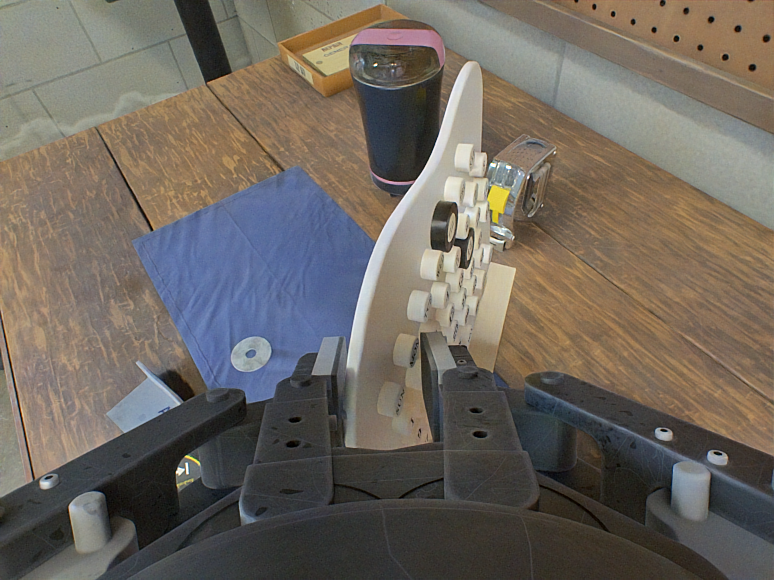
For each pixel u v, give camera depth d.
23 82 1.479
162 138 0.742
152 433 0.103
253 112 0.762
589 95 0.647
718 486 0.081
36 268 0.595
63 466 0.092
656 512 0.083
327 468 0.073
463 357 0.151
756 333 0.456
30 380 0.497
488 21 0.734
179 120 0.768
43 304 0.558
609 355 0.455
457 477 0.069
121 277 0.573
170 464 0.099
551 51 0.665
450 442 0.083
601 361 0.452
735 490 0.078
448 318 0.209
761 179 0.520
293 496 0.067
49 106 1.550
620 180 0.596
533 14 0.627
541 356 0.461
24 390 0.491
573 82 0.658
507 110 0.705
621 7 0.539
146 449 0.097
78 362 0.505
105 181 0.688
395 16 0.864
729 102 0.484
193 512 0.109
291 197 0.630
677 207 0.560
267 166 0.677
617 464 0.097
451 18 0.798
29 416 0.472
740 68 0.472
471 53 0.798
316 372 0.134
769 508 0.074
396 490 0.082
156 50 1.615
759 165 0.515
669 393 0.428
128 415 0.458
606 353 0.456
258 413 0.121
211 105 0.787
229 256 0.576
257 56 1.713
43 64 1.479
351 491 0.082
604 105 0.635
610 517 0.073
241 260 0.570
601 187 0.591
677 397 0.425
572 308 0.490
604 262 0.522
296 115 0.746
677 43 0.509
